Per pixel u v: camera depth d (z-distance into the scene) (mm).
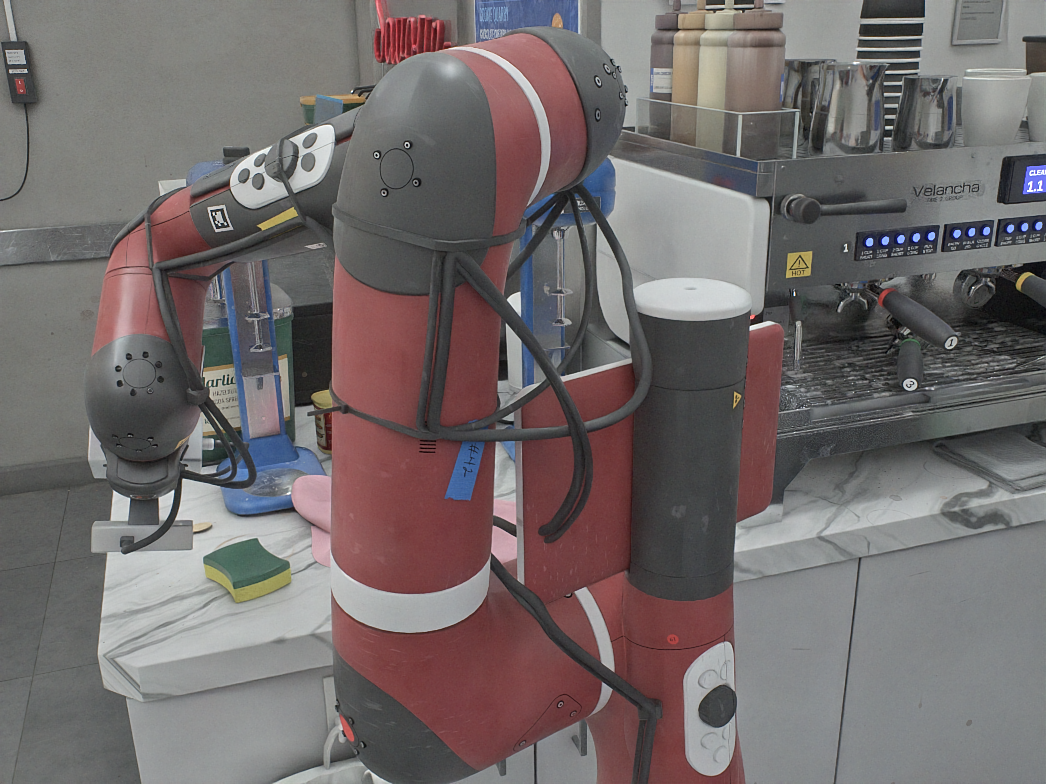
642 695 733
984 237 1308
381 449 588
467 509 617
